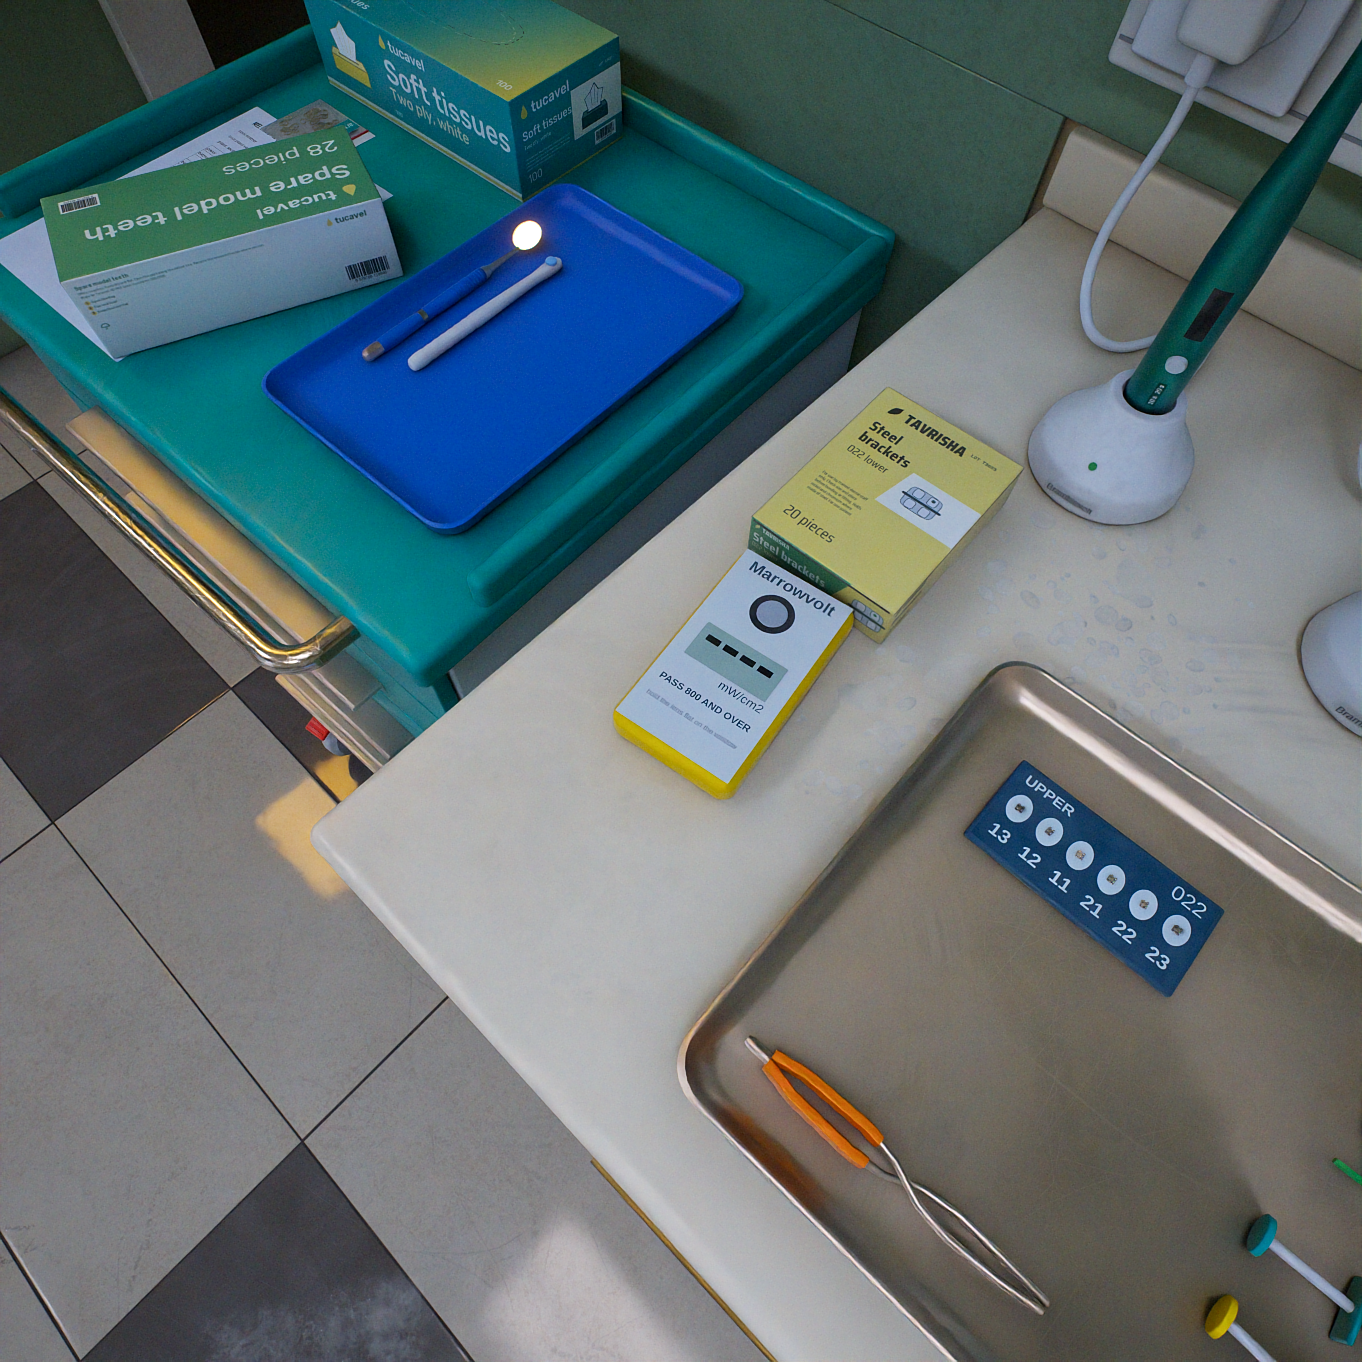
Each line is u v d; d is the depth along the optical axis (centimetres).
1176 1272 31.8
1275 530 47.7
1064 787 40.3
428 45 64.1
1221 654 44.1
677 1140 33.7
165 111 69.2
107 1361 102.0
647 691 40.0
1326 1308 31.4
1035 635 44.4
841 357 72.2
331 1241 107.8
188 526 63.6
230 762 136.2
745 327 62.0
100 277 54.8
